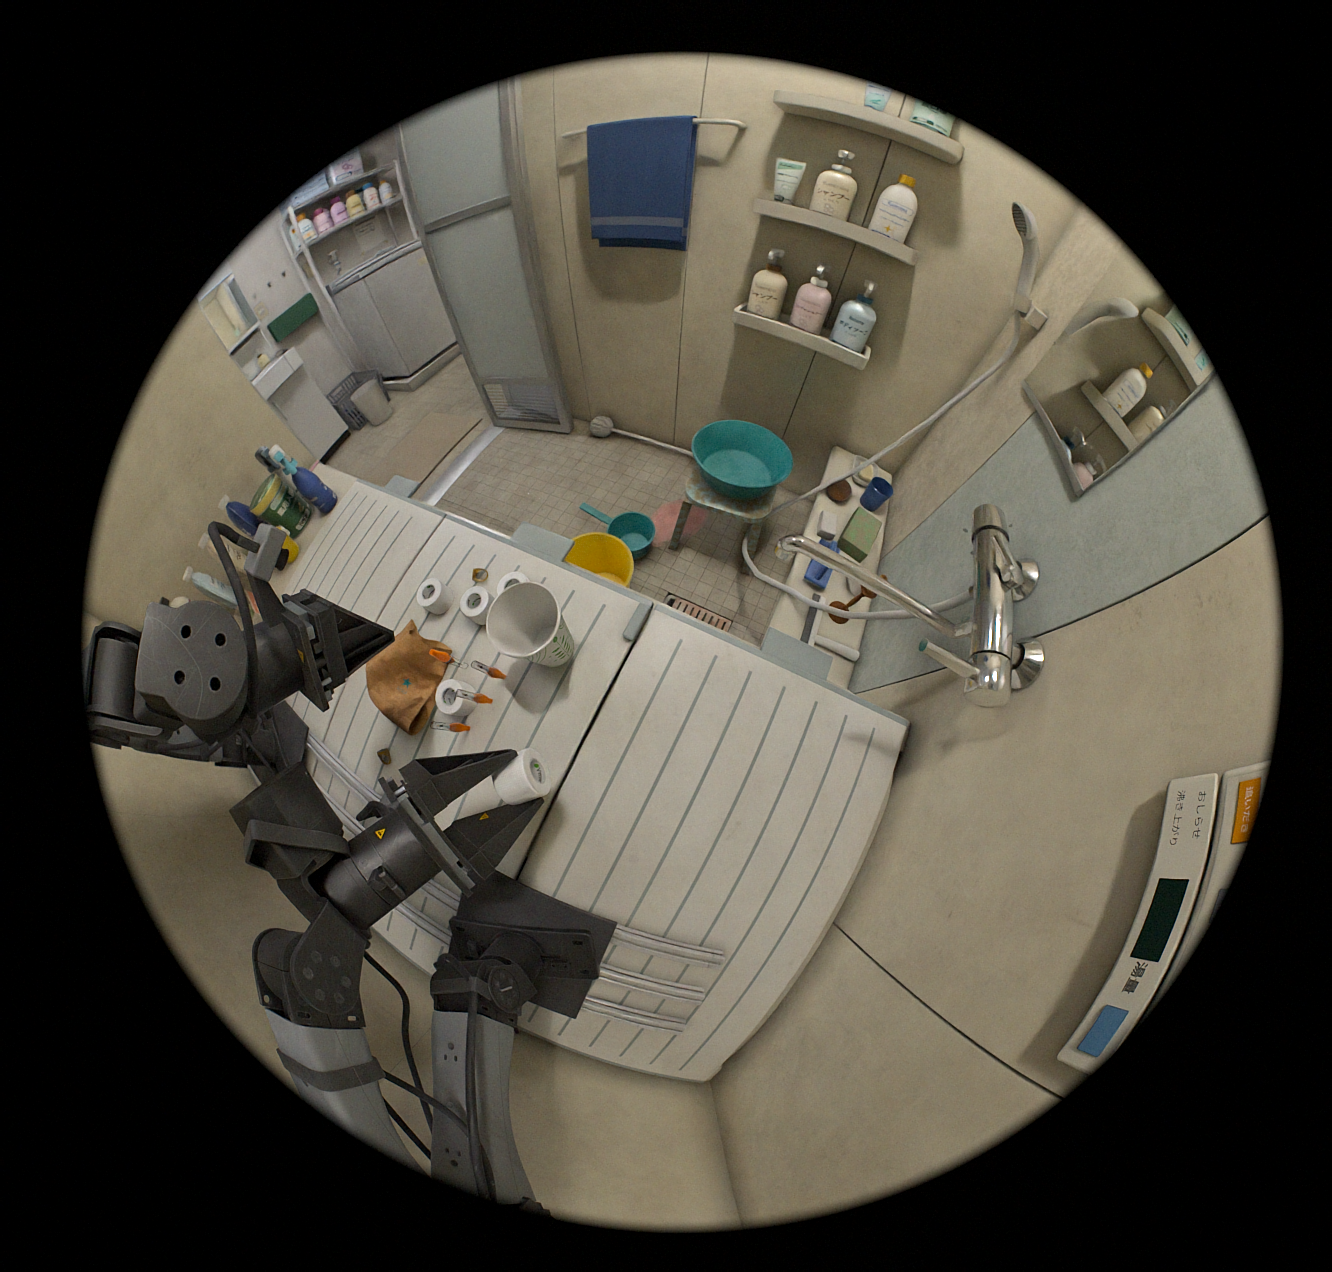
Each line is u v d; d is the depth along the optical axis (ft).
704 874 1.139
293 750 1.004
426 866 0.558
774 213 0.966
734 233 1.357
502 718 1.258
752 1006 0.940
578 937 0.929
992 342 1.215
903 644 1.797
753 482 2.929
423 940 0.907
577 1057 0.775
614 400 3.650
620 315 2.442
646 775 1.240
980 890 0.596
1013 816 0.637
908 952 0.673
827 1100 0.344
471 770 0.715
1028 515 0.960
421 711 1.215
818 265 1.319
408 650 1.150
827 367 2.276
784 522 3.820
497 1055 0.350
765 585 3.559
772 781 1.259
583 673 1.335
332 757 1.086
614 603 1.427
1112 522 0.489
